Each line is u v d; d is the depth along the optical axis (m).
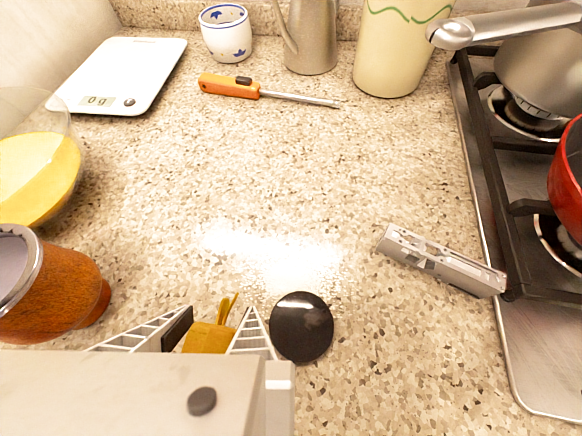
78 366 0.061
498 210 0.247
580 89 0.251
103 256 0.267
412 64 0.335
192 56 0.461
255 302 0.238
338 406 0.196
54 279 0.178
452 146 0.330
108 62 0.426
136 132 0.362
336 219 0.280
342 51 0.454
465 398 0.196
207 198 0.300
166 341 0.116
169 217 0.288
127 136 0.359
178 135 0.357
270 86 0.408
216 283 0.248
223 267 0.256
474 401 0.195
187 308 0.142
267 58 0.450
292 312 0.224
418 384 0.202
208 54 0.463
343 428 0.190
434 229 0.270
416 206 0.285
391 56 0.327
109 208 0.297
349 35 0.462
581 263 0.238
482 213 0.271
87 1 0.452
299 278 0.248
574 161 0.242
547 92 0.269
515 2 0.393
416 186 0.299
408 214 0.281
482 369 0.206
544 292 0.203
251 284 0.246
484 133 0.294
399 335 0.220
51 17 0.402
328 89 0.399
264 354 0.098
